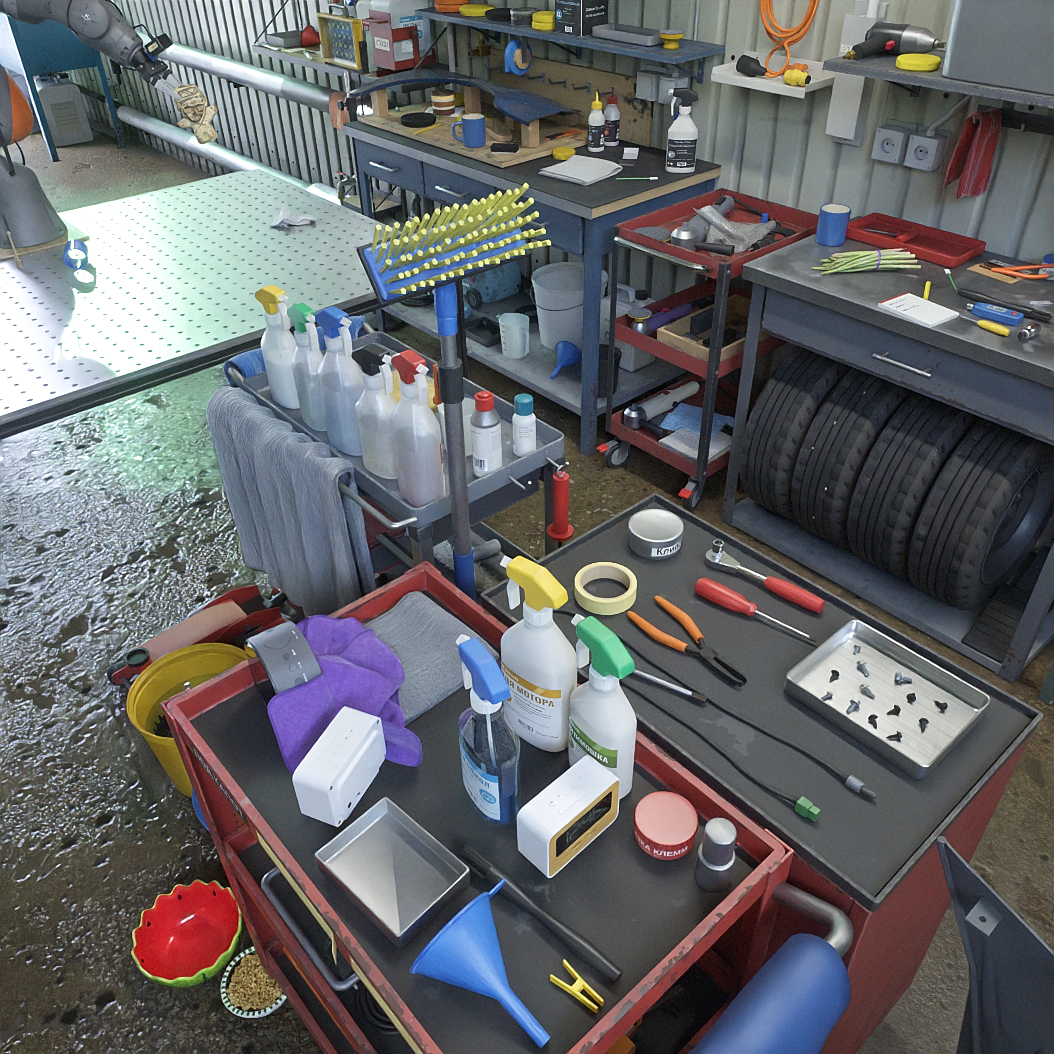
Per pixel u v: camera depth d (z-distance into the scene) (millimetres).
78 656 2524
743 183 2974
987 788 1175
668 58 2704
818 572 2733
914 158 2472
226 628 2423
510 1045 919
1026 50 1941
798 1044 909
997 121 2288
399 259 1133
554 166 2981
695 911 1029
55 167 6258
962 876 863
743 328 2928
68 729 2318
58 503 3104
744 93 2844
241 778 1185
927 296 2222
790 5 2621
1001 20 1951
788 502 2703
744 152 2923
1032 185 2337
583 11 2923
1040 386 1995
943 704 1212
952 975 1785
